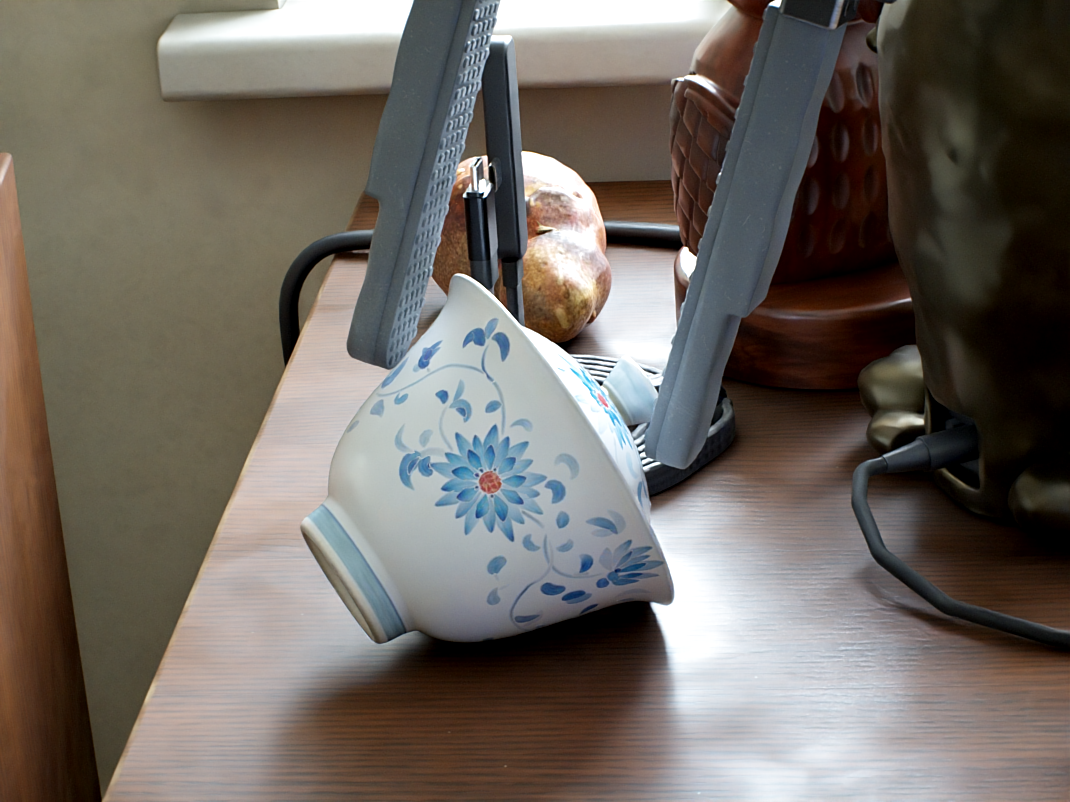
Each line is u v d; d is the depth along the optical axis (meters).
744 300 0.741
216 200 1.152
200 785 0.724
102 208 1.158
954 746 0.718
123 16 1.126
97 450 1.200
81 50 1.133
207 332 1.175
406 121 0.754
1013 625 0.762
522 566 0.744
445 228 0.970
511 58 0.861
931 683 0.746
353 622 0.797
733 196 0.735
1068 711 0.729
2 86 1.142
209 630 0.797
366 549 0.751
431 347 0.760
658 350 0.952
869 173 0.909
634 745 0.729
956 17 0.766
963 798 0.696
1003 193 0.773
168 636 1.232
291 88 1.091
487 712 0.748
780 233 0.748
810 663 0.760
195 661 0.782
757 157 0.731
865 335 0.906
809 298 0.913
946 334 0.808
